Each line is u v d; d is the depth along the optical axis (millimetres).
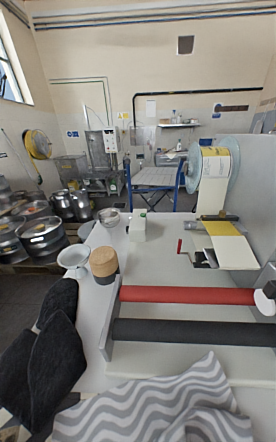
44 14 2415
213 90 2822
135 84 2864
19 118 2308
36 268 1552
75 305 348
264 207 266
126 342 265
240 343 221
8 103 2130
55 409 212
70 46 2627
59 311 314
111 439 196
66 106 3101
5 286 1399
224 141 411
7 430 183
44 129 2848
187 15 2382
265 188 264
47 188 2929
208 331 227
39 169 2720
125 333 230
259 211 278
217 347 255
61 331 283
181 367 235
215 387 224
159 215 731
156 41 2549
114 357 248
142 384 232
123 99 2996
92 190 3460
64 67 2778
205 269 401
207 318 296
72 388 233
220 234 322
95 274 379
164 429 201
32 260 1437
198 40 2522
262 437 196
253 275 295
